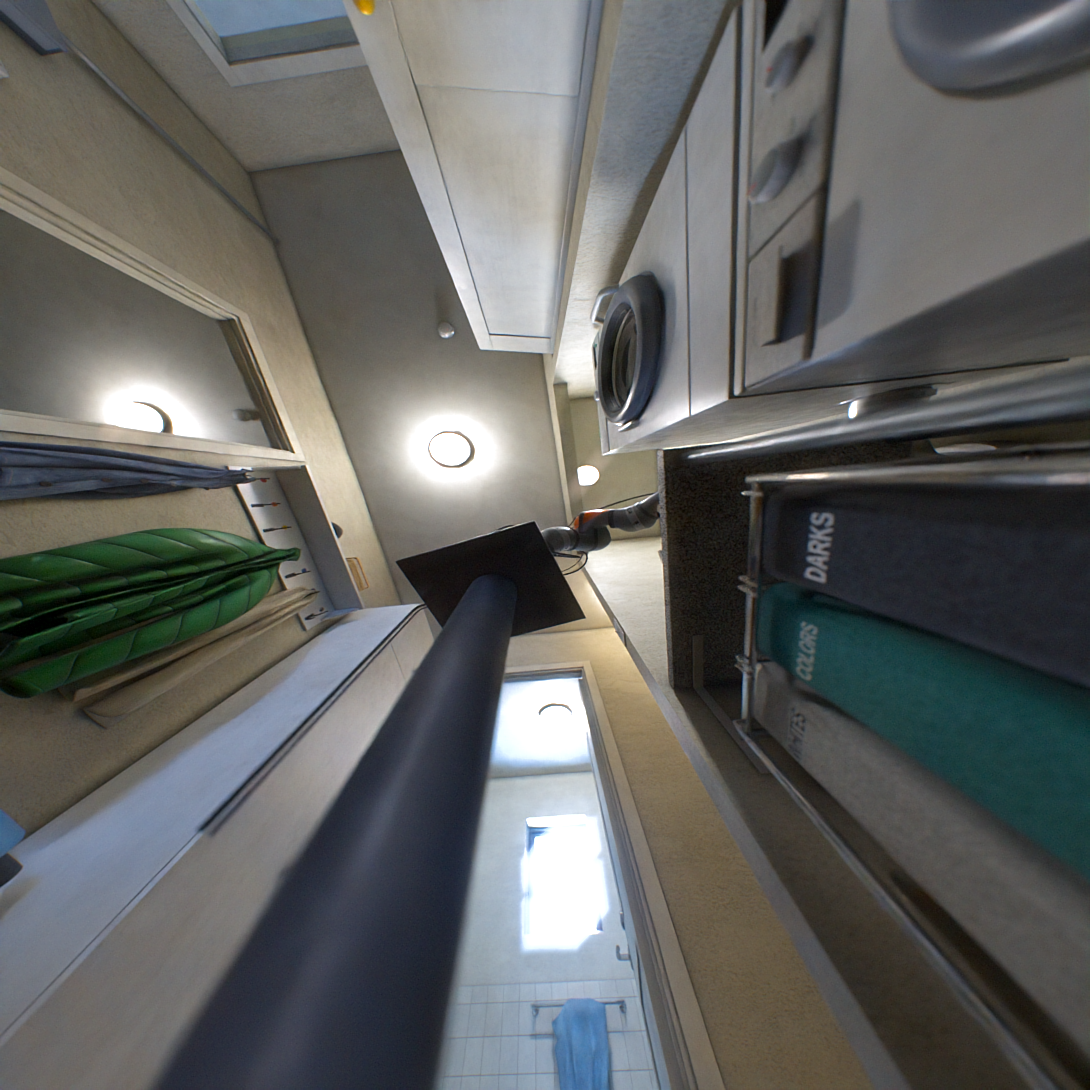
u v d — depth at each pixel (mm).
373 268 1756
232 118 1401
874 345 284
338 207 1671
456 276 932
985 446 553
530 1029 1623
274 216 1684
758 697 429
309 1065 89
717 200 404
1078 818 168
